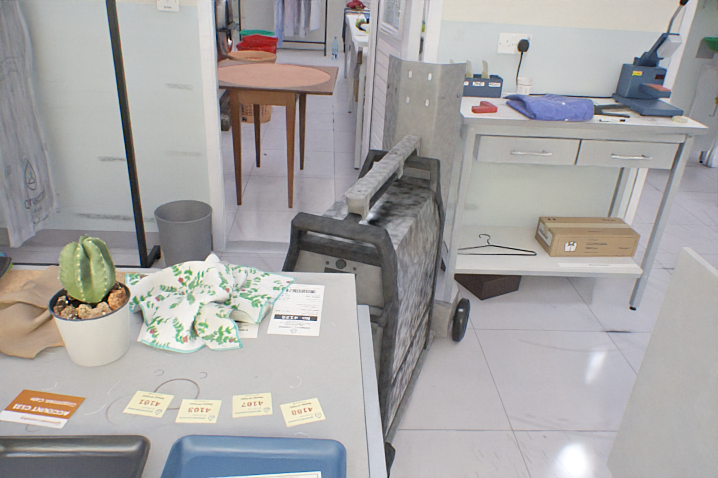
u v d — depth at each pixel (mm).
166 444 686
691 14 2601
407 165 1881
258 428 717
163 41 2555
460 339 2380
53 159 2776
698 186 4385
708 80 4553
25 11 2474
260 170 4157
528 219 3041
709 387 1306
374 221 1605
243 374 805
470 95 2567
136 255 2949
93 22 2507
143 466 629
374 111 3573
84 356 788
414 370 2053
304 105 3988
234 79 3384
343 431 720
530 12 2571
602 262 2694
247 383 789
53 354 820
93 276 763
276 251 3064
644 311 2744
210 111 2700
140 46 2560
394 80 1959
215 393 768
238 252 3039
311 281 1039
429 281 1944
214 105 2690
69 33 2522
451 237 2532
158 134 2744
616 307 2762
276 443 676
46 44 2538
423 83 1896
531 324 2592
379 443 755
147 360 820
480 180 2928
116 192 2867
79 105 2665
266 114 5304
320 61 8278
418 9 2669
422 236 1709
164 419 721
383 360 1485
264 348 859
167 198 2894
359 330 976
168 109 2692
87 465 647
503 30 2601
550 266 2629
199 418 725
